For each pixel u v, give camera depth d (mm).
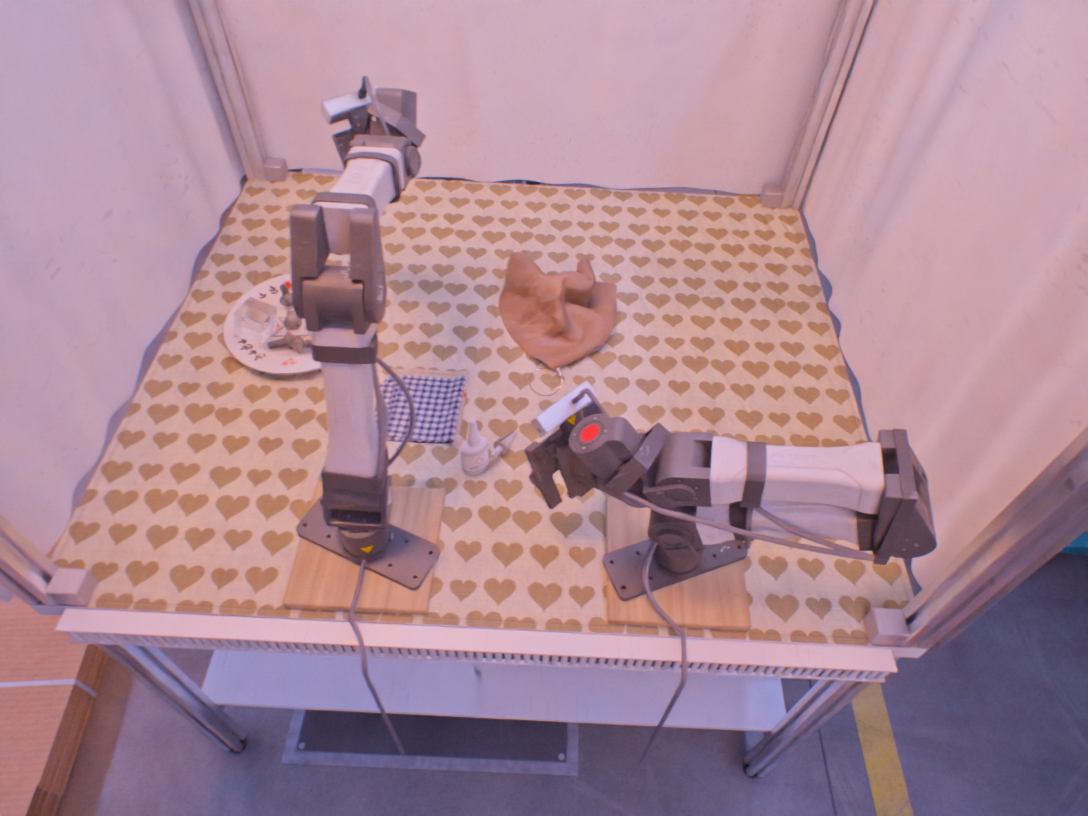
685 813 1545
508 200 1556
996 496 857
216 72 1381
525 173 1594
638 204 1565
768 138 1501
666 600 976
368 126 1025
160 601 963
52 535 1002
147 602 961
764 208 1573
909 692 1725
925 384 1037
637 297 1377
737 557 1009
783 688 1720
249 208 1504
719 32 1348
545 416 894
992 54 904
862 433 1189
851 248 1319
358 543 951
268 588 980
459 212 1522
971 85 943
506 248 1454
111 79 1096
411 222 1495
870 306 1207
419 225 1490
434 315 1325
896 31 1189
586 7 1321
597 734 1639
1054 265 766
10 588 915
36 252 946
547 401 1206
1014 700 1723
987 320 902
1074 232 741
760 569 1026
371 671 1482
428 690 1462
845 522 820
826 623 979
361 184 832
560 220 1518
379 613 964
